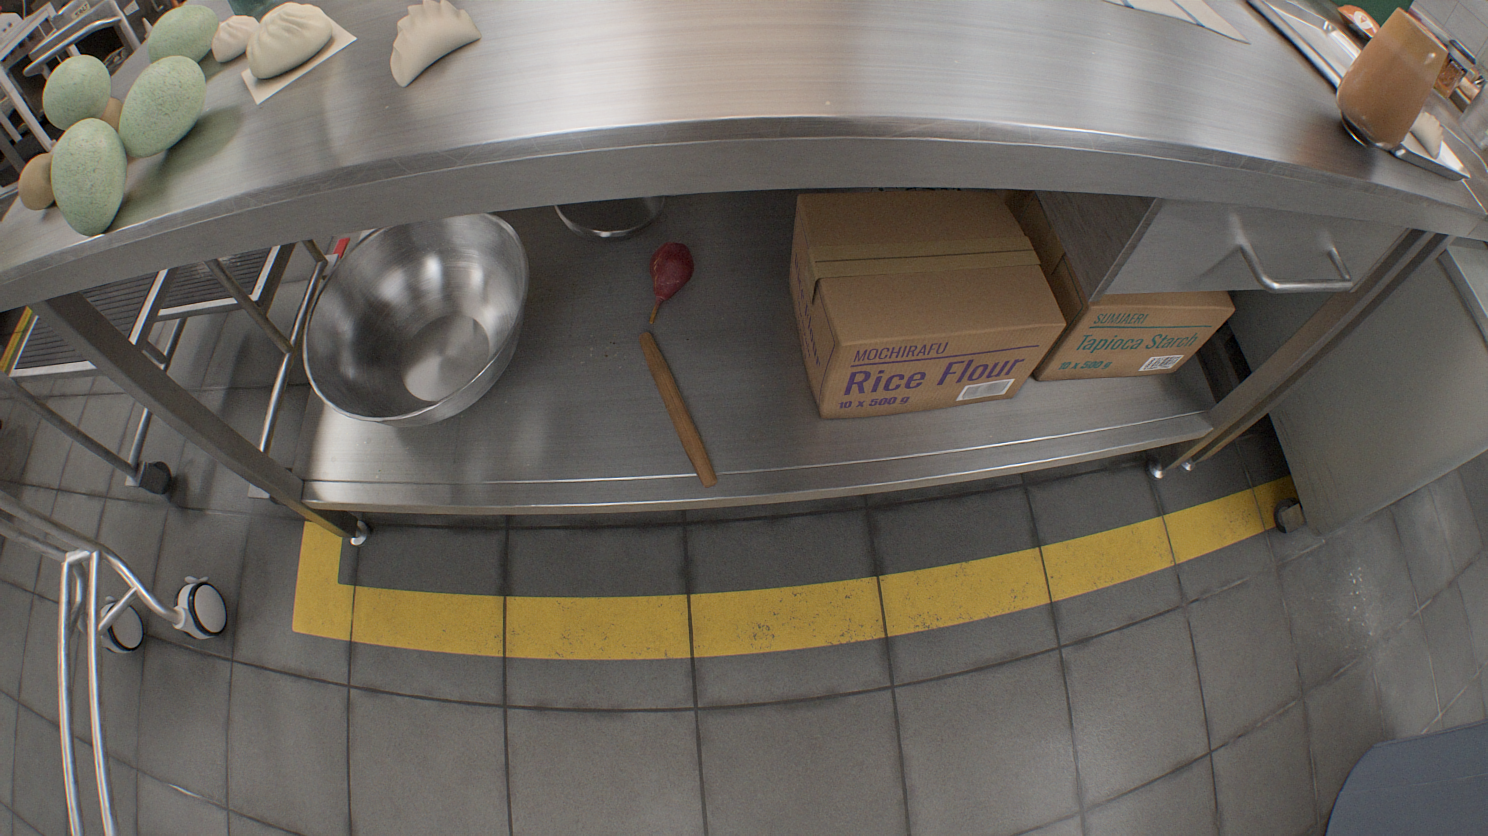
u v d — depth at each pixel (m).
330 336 0.766
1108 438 0.796
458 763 0.723
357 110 0.271
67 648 0.485
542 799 0.705
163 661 0.719
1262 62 0.357
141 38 1.827
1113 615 0.847
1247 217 0.343
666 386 0.815
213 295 0.865
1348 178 0.277
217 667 0.740
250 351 1.123
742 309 0.914
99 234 0.233
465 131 0.253
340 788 0.666
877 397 0.770
